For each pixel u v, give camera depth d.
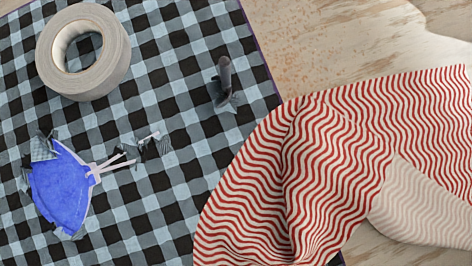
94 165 0.520
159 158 0.523
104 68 0.500
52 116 0.532
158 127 0.532
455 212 0.512
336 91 0.542
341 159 0.506
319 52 0.554
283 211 0.513
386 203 0.499
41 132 0.521
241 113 0.536
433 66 0.553
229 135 0.531
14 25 0.560
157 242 0.507
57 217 0.505
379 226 0.497
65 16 0.513
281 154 0.516
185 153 0.527
